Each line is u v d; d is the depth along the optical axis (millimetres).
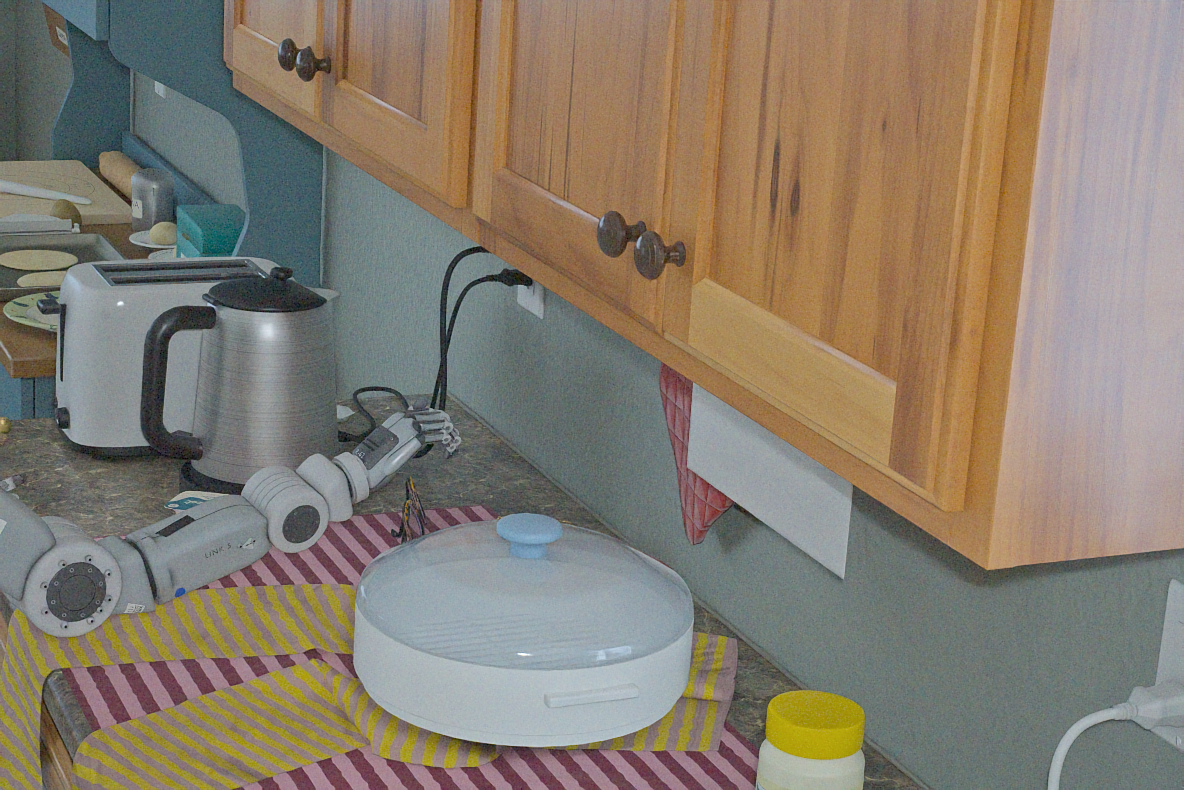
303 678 1983
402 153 2003
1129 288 1230
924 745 1893
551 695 1378
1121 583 1637
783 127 1391
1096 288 1221
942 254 1225
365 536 2369
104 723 1909
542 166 1738
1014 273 1201
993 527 1235
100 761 1841
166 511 2406
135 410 2532
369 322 3149
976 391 1237
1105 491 1263
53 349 3181
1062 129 1180
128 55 3115
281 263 3286
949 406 1237
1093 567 1666
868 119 1301
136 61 3121
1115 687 1651
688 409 2193
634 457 2382
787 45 1381
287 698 1973
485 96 1816
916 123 1255
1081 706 1690
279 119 3225
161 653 2048
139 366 2521
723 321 1463
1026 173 1186
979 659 1811
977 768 1822
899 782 1897
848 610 1995
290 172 3253
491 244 1879
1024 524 1247
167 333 2361
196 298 2530
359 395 3208
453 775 1857
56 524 1867
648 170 1551
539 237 1731
